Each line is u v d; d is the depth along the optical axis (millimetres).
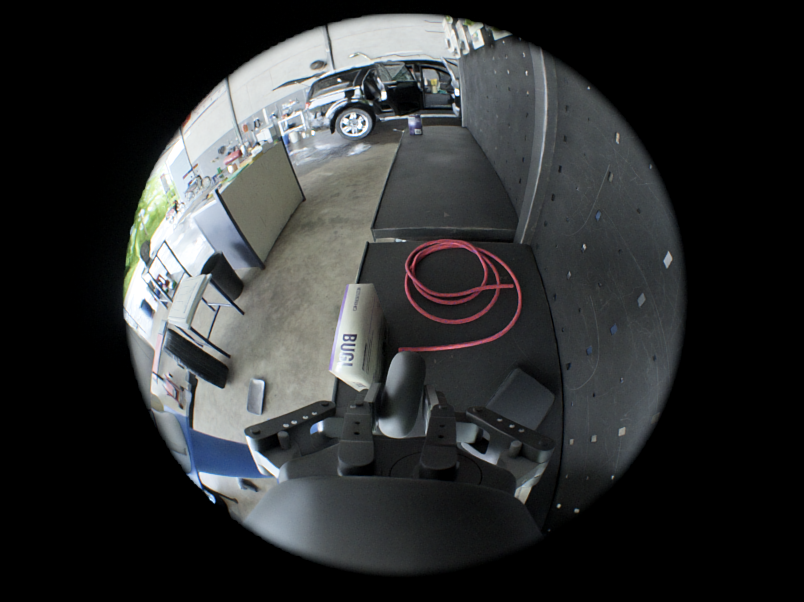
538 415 204
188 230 3245
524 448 68
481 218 414
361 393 143
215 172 7267
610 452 82
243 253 1602
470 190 476
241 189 1321
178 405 950
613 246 136
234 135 5789
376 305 241
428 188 493
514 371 241
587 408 157
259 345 1359
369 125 3332
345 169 2743
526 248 361
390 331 303
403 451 74
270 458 59
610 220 134
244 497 639
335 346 194
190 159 5661
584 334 194
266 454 60
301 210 2257
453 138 720
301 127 6435
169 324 1616
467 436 103
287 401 1128
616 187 109
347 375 190
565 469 147
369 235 1833
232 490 644
